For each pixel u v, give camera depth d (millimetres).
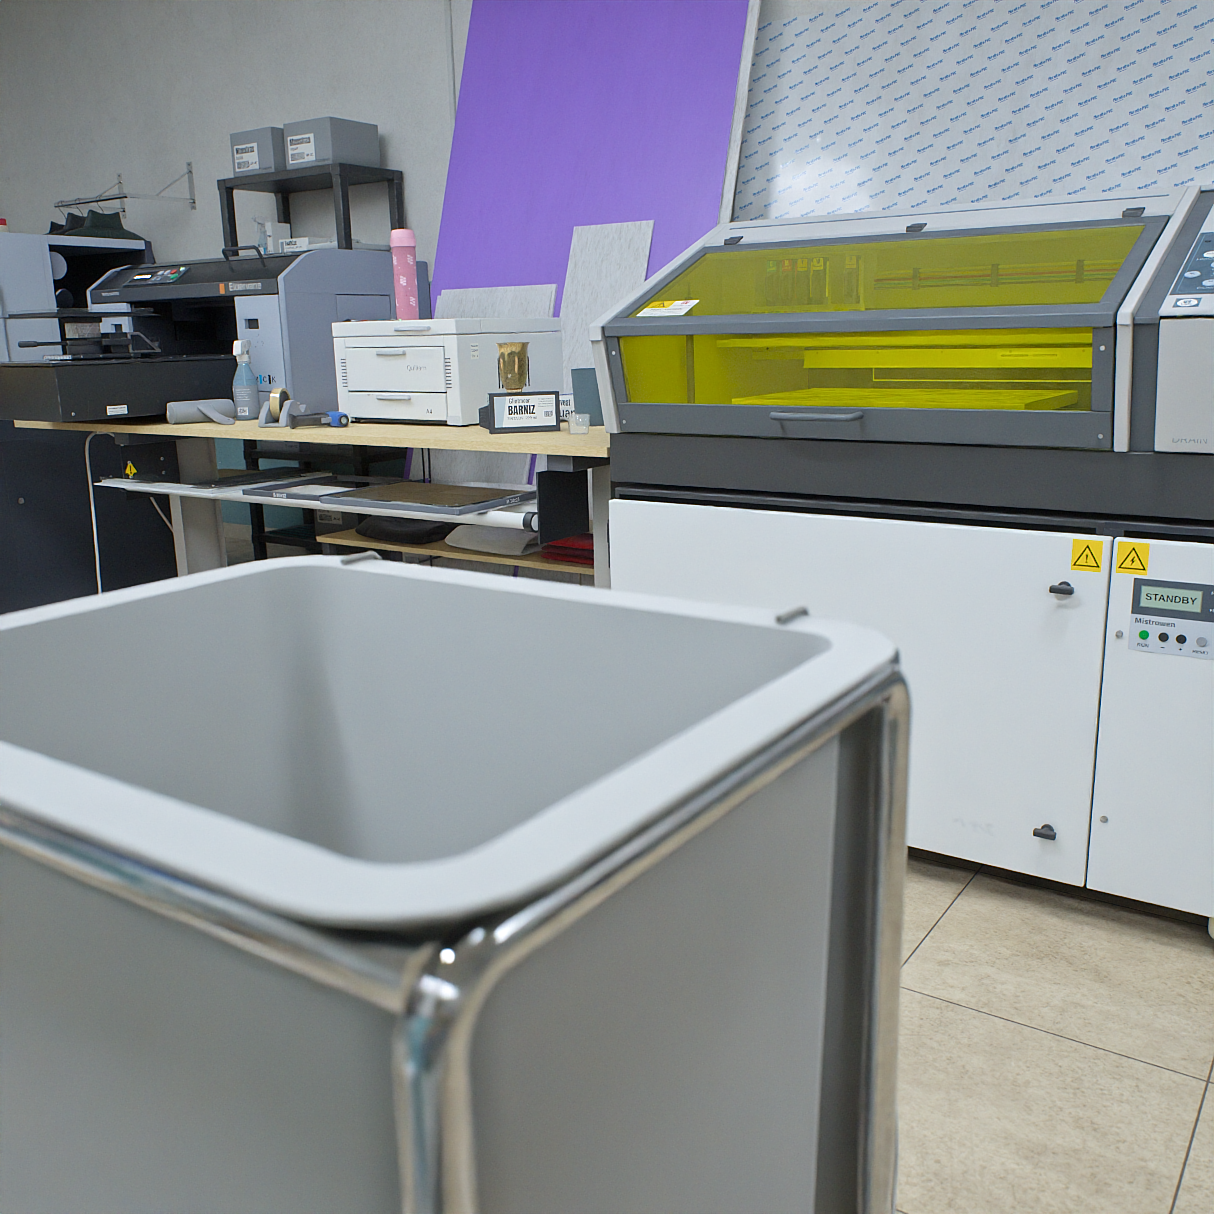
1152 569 1767
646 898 527
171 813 467
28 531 3846
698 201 3768
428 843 959
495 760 898
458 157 4378
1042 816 1945
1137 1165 1408
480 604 876
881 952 750
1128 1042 1646
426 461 4298
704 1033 596
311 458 4970
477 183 4313
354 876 409
